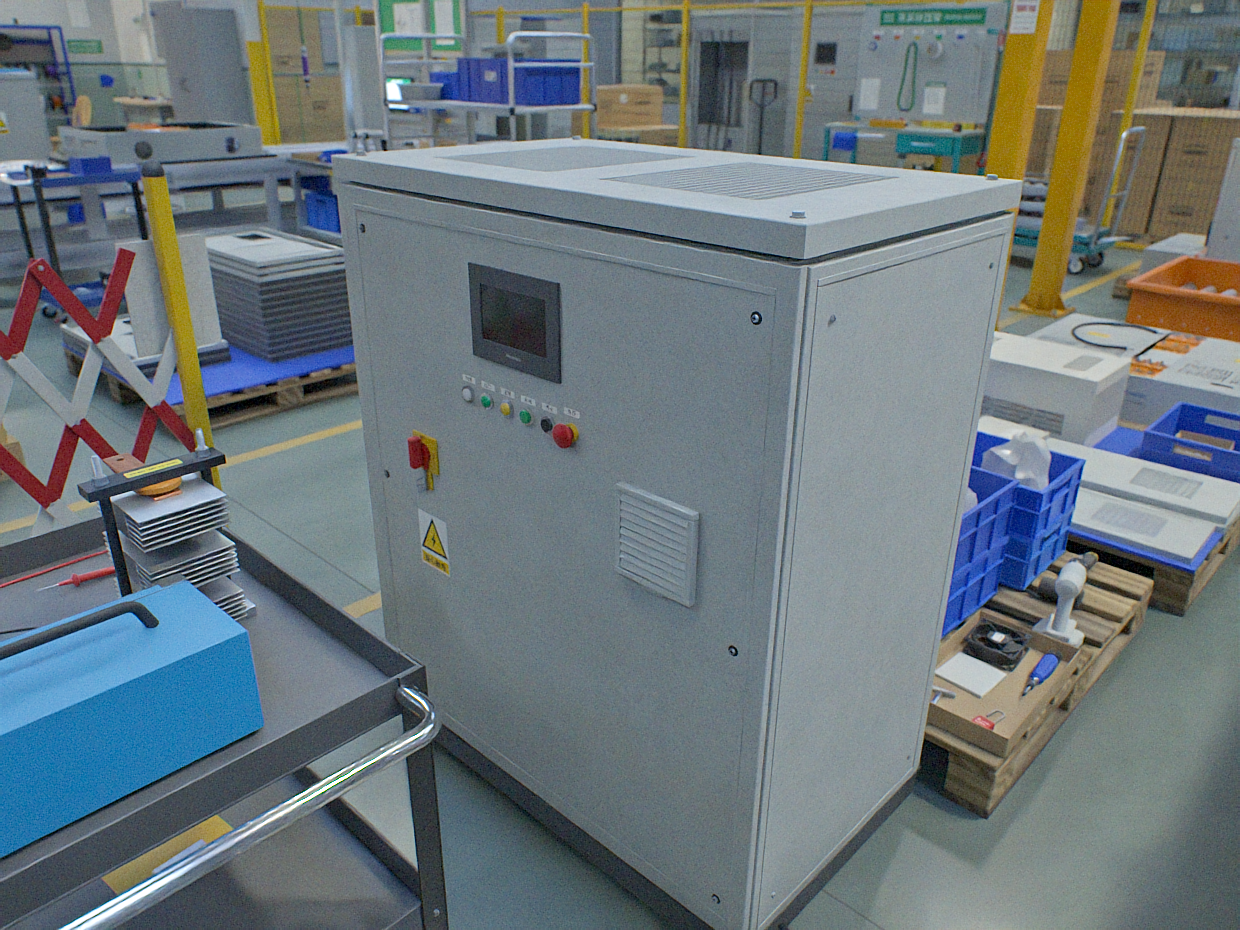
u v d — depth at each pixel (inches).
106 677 33.37
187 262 73.66
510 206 54.25
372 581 107.83
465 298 59.74
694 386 48.39
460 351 61.77
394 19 249.28
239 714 36.98
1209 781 79.48
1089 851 72.31
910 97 303.31
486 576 67.49
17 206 200.00
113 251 231.61
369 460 74.79
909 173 59.49
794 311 42.85
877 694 63.59
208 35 387.00
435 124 232.11
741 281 44.43
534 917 66.22
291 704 39.80
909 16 296.14
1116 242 276.88
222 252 162.71
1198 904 67.88
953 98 294.03
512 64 185.62
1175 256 231.03
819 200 47.94
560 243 52.25
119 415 155.47
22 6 446.97
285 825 32.43
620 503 54.13
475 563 68.02
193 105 403.17
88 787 33.26
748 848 56.00
